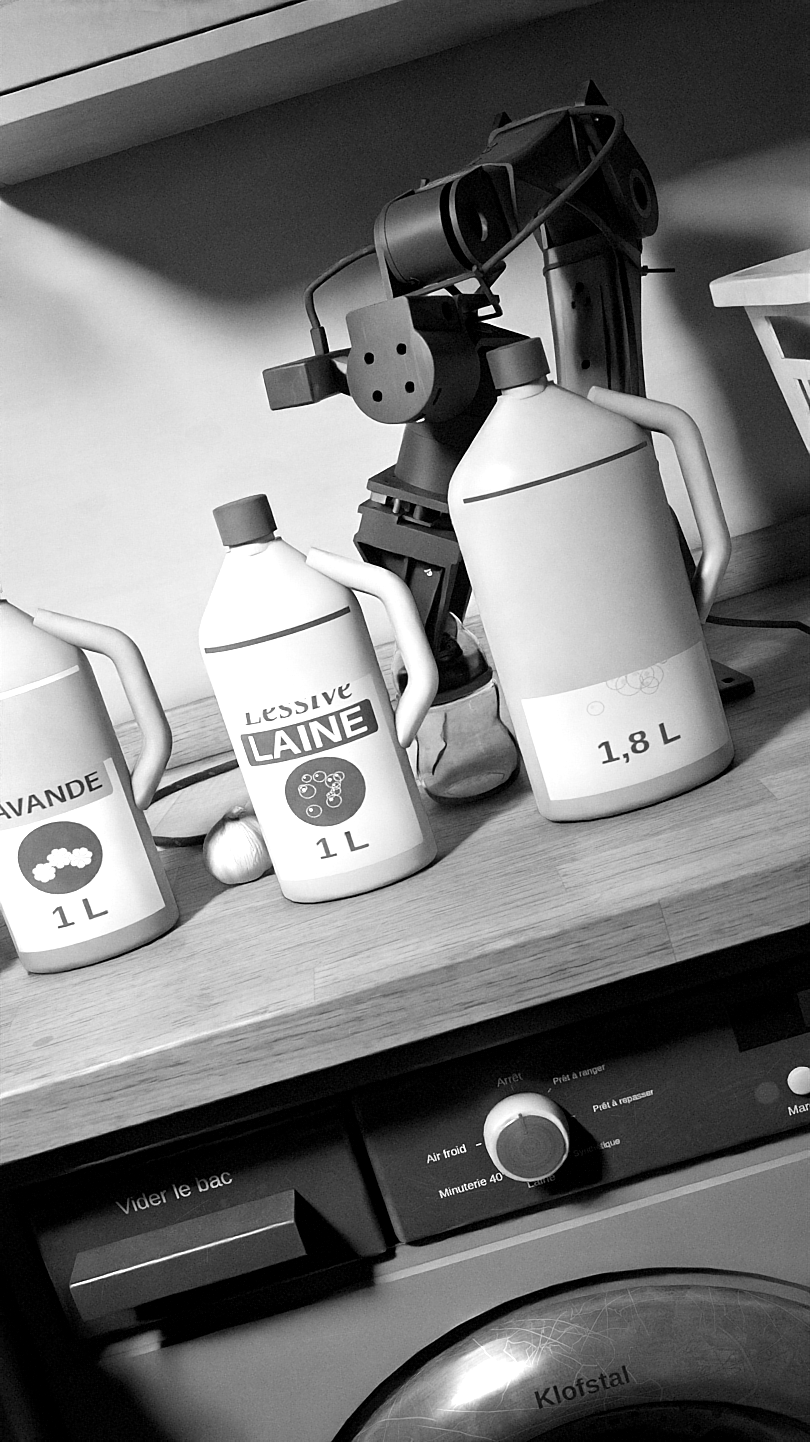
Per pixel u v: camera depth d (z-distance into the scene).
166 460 1.450
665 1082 0.960
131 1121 0.893
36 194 1.397
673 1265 0.990
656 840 0.960
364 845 1.009
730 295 1.166
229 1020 0.891
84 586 1.471
